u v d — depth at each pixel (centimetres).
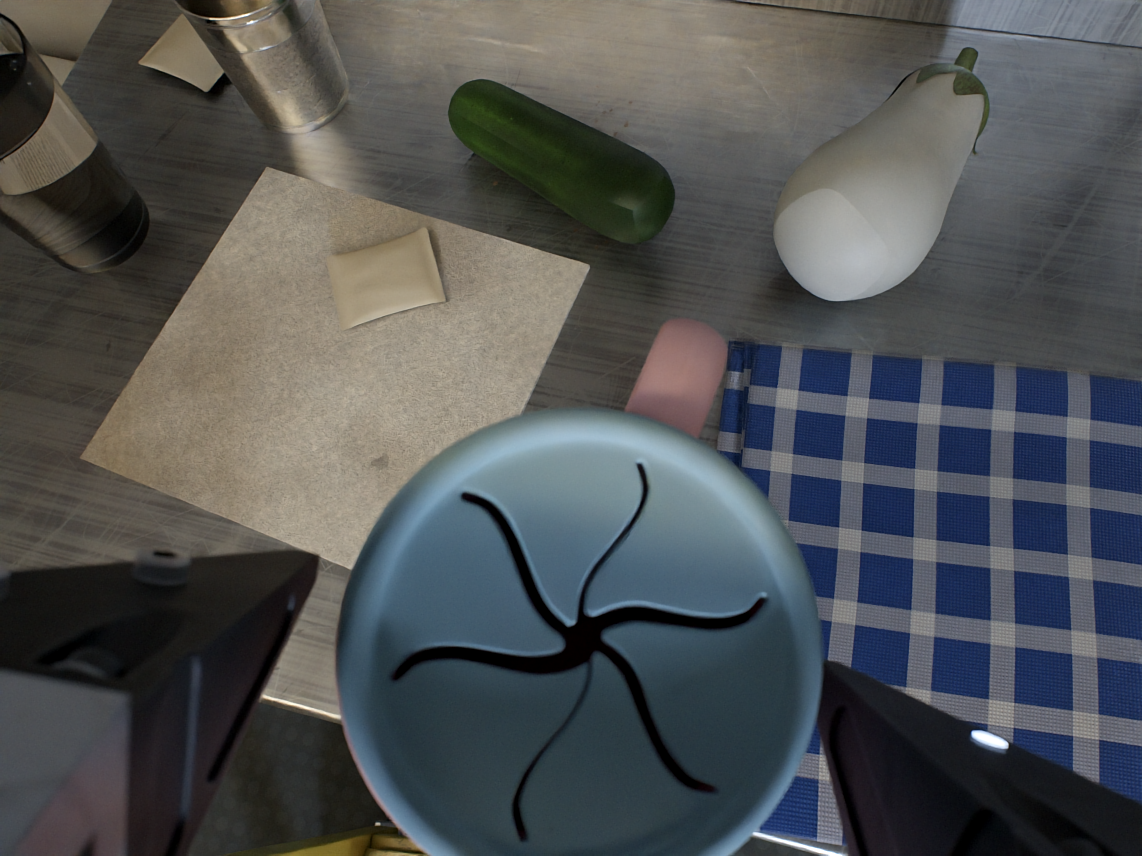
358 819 120.3
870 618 37.5
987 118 43.8
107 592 9.3
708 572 12.5
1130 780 34.4
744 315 44.2
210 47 45.4
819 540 39.0
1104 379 40.5
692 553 12.5
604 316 44.9
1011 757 10.9
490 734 11.6
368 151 50.2
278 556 12.5
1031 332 42.6
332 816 120.7
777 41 50.9
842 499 39.6
